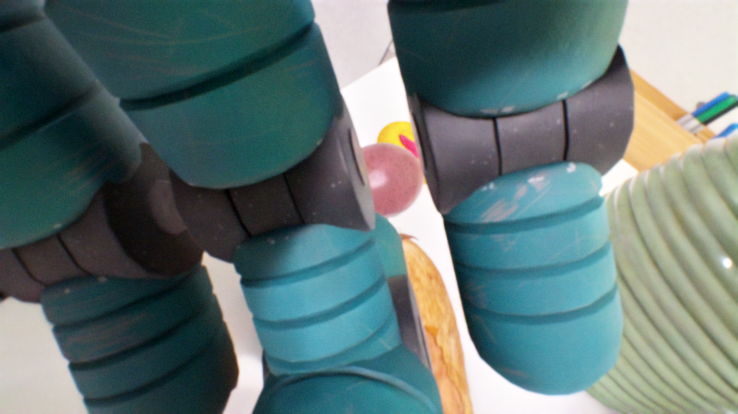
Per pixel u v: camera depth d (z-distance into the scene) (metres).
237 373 0.076
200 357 0.061
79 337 0.051
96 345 0.052
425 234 0.278
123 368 0.053
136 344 0.054
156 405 0.055
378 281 0.056
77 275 0.051
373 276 0.053
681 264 0.173
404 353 0.055
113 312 0.053
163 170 0.061
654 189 0.200
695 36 0.547
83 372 0.053
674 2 0.537
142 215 0.054
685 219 0.176
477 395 0.219
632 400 0.216
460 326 0.243
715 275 0.162
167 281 0.057
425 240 0.275
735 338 0.158
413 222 0.280
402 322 0.061
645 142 0.508
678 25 0.550
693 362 0.174
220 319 0.069
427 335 0.146
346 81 0.537
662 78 0.601
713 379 0.171
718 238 0.163
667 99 0.553
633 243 0.196
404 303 0.063
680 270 0.174
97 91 0.051
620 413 0.237
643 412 0.218
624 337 0.201
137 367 0.053
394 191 0.222
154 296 0.056
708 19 0.527
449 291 0.256
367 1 0.442
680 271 0.174
